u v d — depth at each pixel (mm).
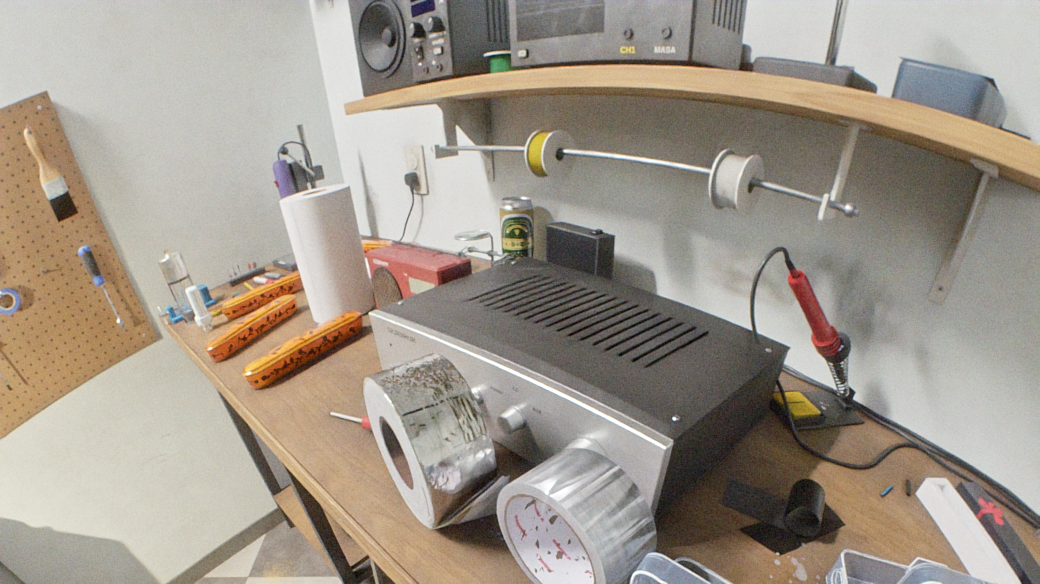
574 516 295
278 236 1092
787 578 391
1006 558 368
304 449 535
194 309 786
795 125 388
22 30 367
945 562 391
